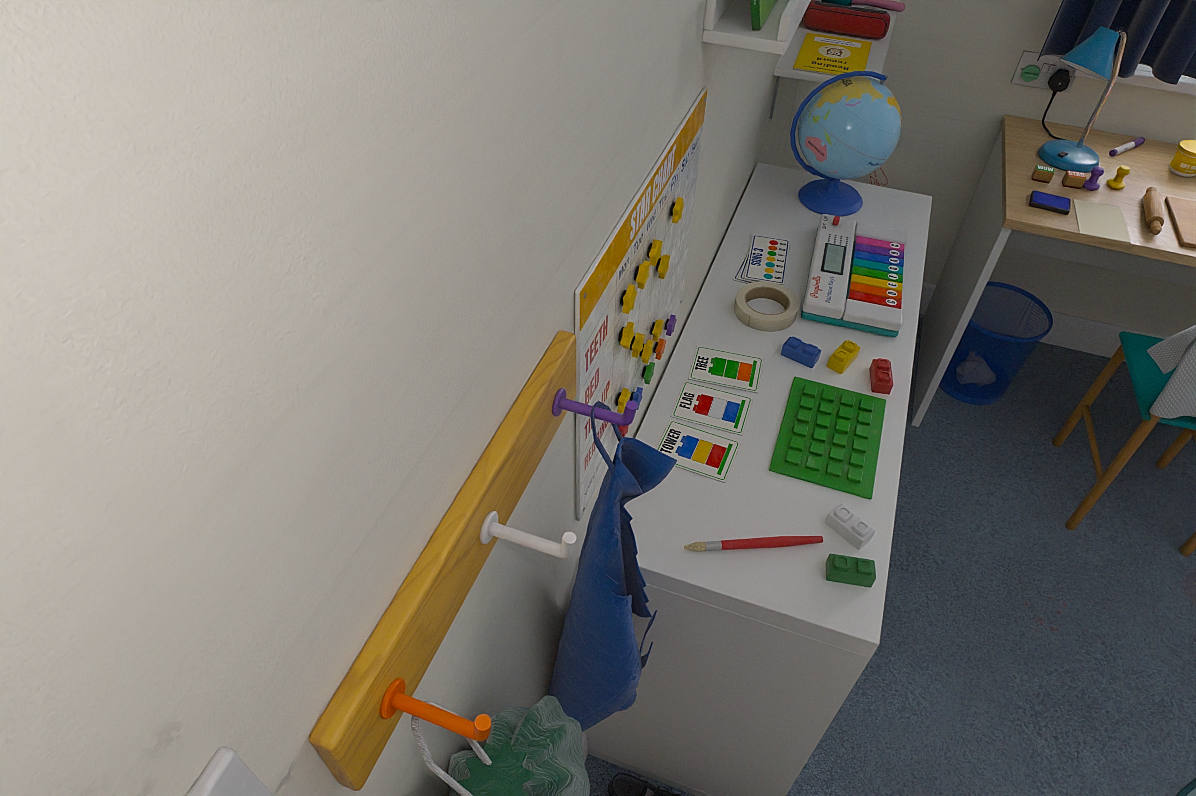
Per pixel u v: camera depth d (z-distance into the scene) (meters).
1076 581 1.891
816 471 1.125
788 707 1.139
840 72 1.617
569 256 0.655
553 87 0.525
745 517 1.073
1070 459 2.165
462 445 0.540
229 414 0.302
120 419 0.252
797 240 1.546
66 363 0.228
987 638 1.782
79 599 0.255
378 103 0.341
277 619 0.373
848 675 1.018
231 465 0.311
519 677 0.888
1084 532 1.993
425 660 0.531
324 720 0.438
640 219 0.833
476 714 0.756
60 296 0.220
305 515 0.373
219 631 0.332
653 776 1.543
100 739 0.281
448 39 0.382
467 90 0.414
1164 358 1.604
